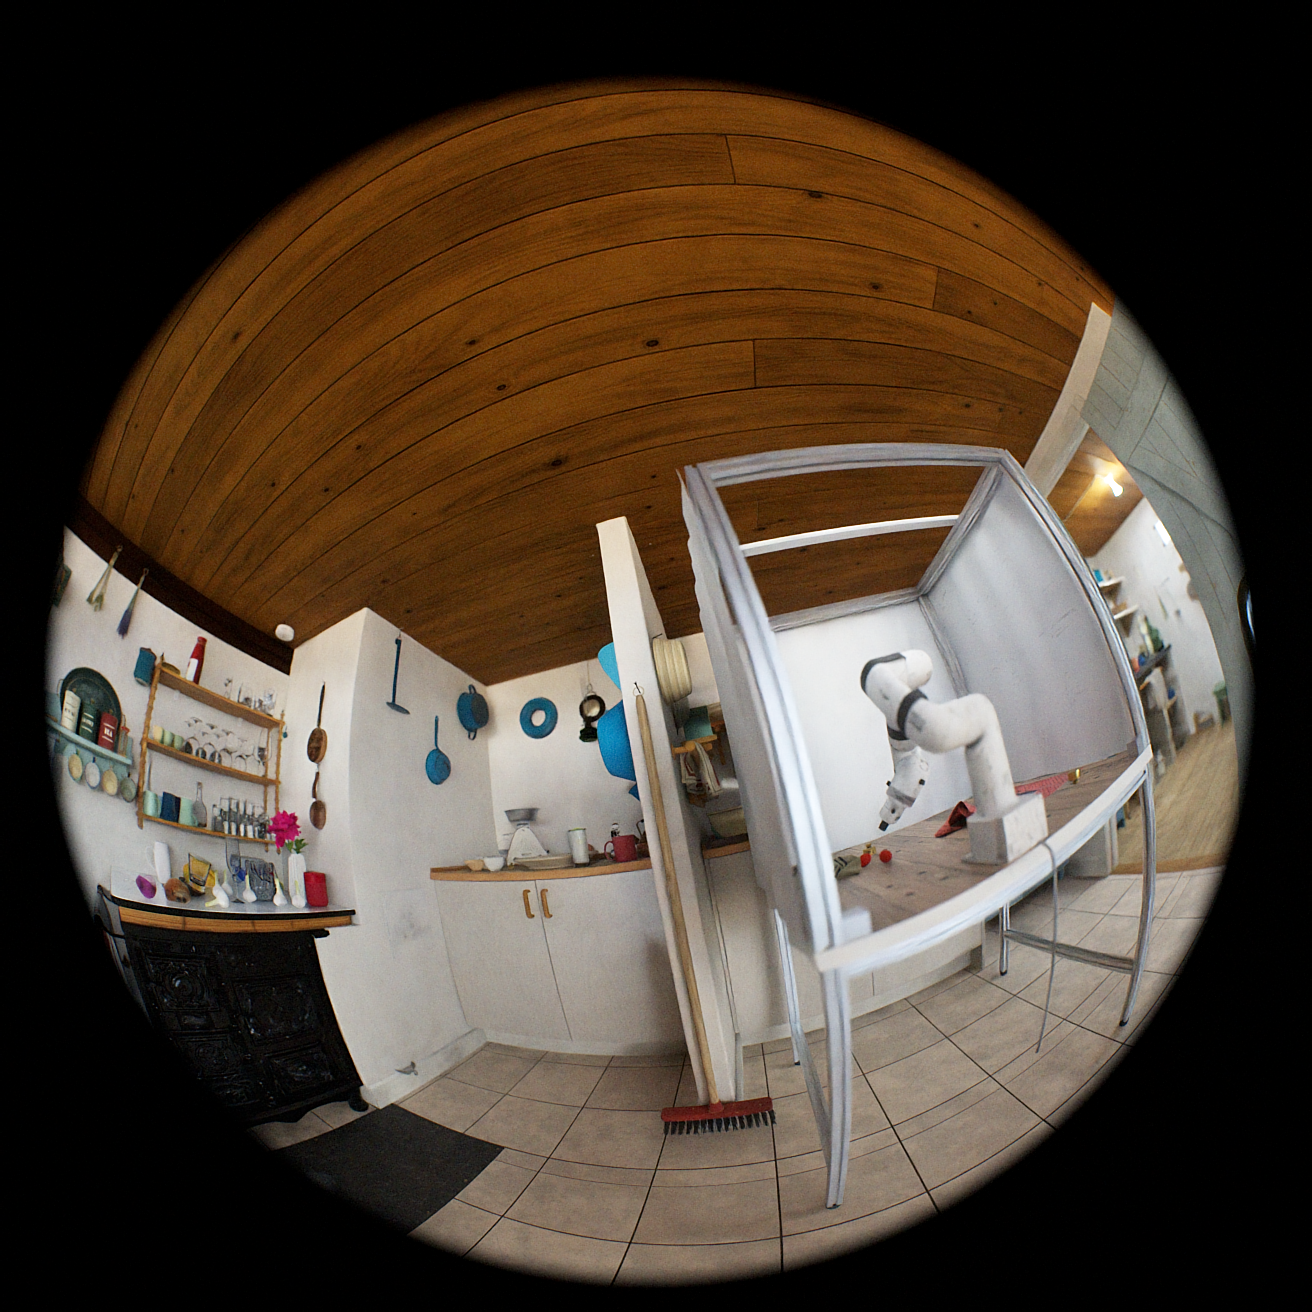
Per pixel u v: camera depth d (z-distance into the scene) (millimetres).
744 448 1024
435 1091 617
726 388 815
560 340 623
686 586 1701
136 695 401
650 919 1159
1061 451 683
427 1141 328
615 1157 413
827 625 1325
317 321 313
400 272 317
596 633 1949
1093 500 1032
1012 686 832
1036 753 732
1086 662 494
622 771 1080
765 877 675
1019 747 805
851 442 997
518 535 1219
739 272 484
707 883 1175
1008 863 342
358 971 742
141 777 337
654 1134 518
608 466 1030
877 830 1046
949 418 834
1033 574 640
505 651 1943
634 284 510
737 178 231
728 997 1029
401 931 1016
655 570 1556
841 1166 172
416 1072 627
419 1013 879
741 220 345
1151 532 817
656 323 617
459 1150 335
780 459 642
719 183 250
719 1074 613
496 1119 540
